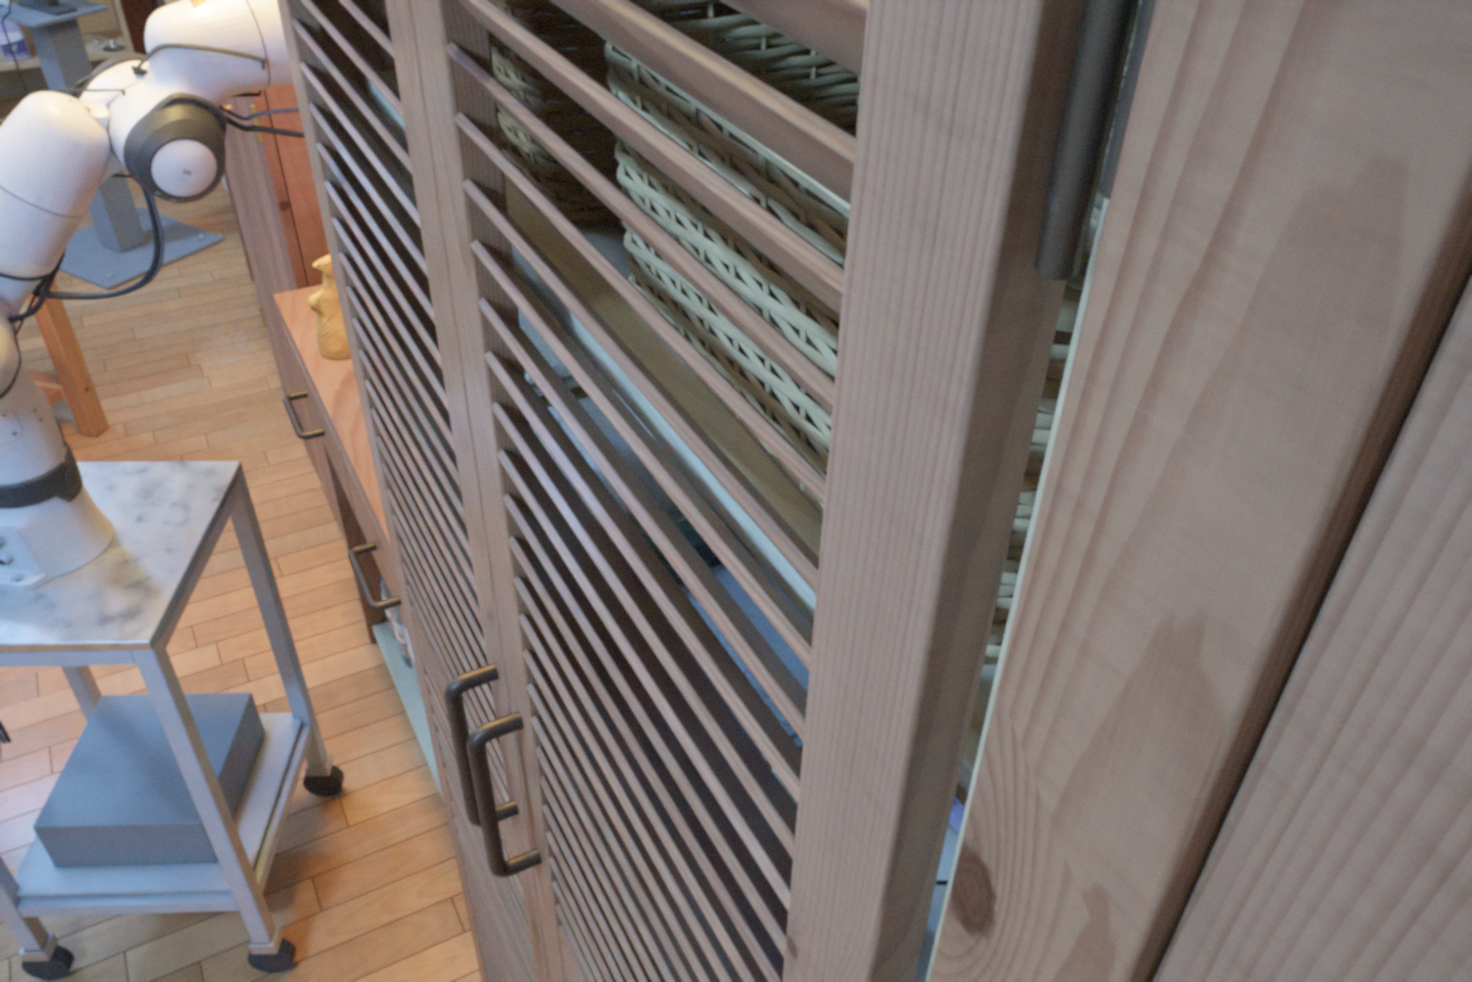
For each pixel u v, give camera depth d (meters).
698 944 0.591
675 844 0.557
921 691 0.293
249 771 1.902
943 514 0.259
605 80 0.668
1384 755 0.180
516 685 0.796
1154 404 0.193
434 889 1.992
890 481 0.276
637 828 0.603
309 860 2.032
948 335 0.239
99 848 1.734
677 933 0.590
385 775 2.183
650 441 0.459
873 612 0.302
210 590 2.577
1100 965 0.253
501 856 0.884
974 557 0.271
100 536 1.531
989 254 0.220
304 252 2.049
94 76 1.316
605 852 0.700
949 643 0.287
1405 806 0.179
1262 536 0.180
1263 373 0.171
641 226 0.370
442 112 0.548
